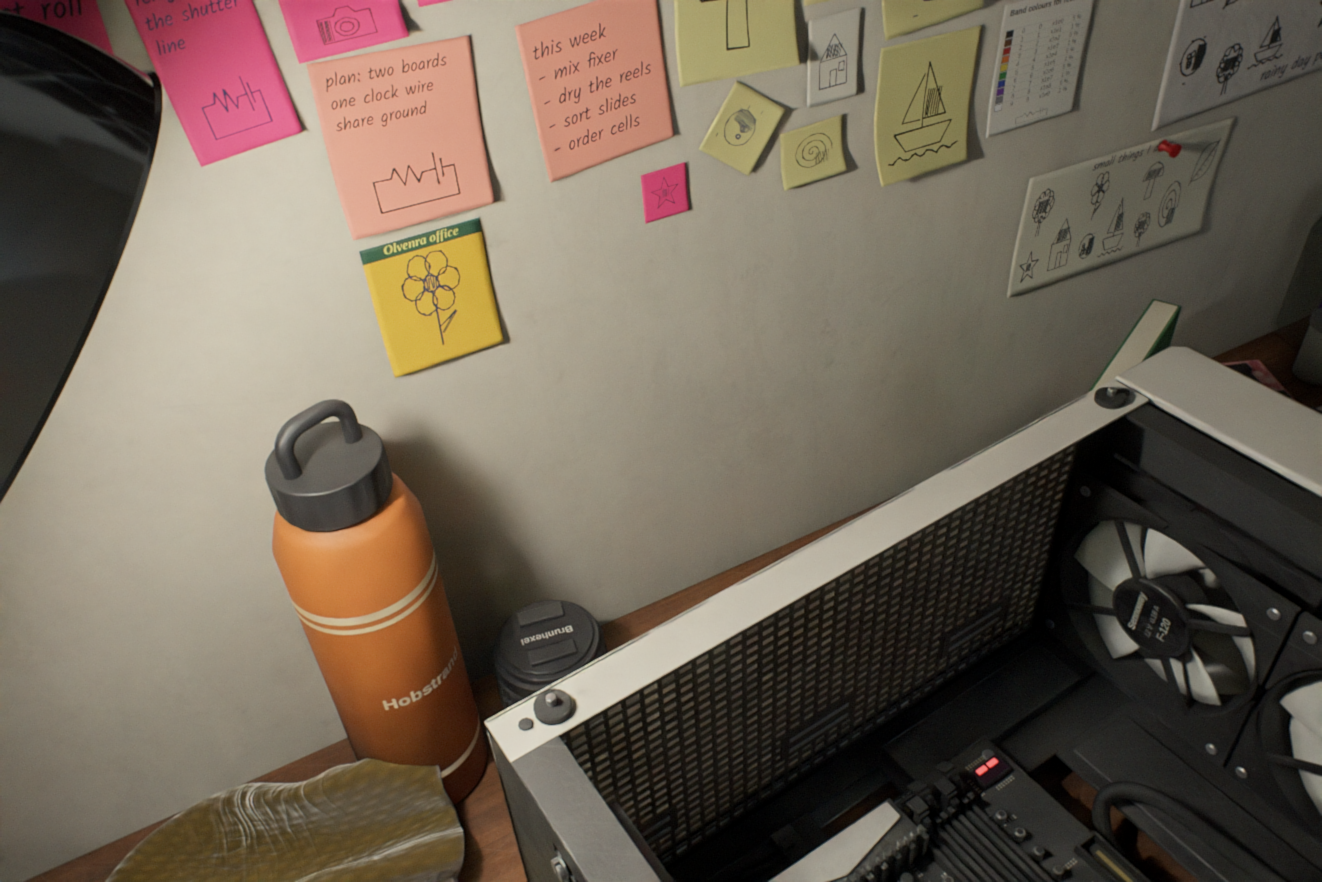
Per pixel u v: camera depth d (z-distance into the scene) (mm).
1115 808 588
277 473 471
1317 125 817
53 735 568
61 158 206
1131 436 552
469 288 536
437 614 533
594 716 441
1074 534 580
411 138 480
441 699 558
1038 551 604
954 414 799
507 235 532
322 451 481
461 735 586
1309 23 742
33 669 540
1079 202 729
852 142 606
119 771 603
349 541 476
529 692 604
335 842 582
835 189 620
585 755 459
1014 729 597
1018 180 691
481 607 670
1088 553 590
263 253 478
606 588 717
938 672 611
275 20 429
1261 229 860
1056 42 637
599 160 530
